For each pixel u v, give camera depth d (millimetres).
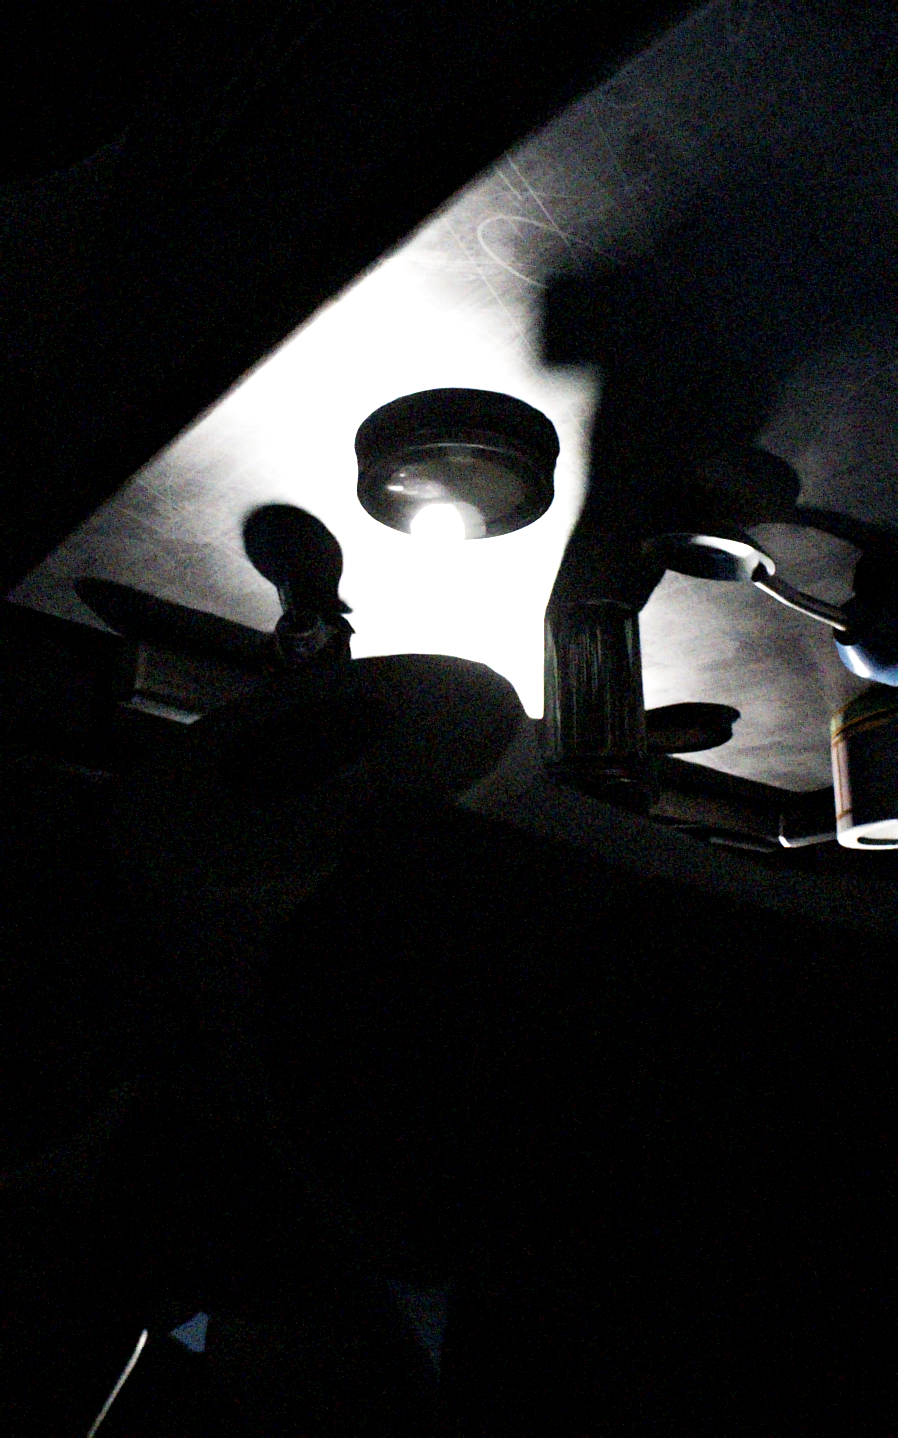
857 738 408
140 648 385
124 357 330
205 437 260
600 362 218
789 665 380
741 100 148
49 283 1616
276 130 277
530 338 213
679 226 177
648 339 209
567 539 297
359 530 301
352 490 280
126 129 991
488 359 221
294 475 275
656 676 400
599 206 175
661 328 205
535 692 426
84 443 338
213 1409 2612
